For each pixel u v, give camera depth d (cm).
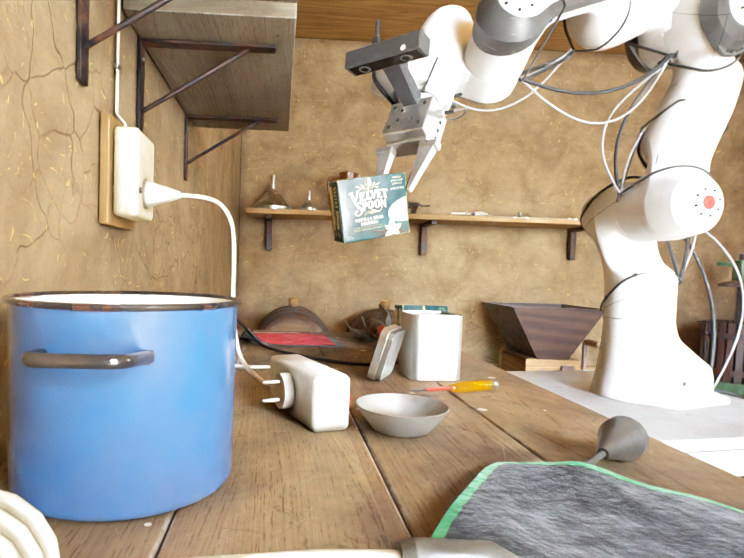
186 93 105.5
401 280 293.3
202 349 33.2
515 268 296.4
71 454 30.4
